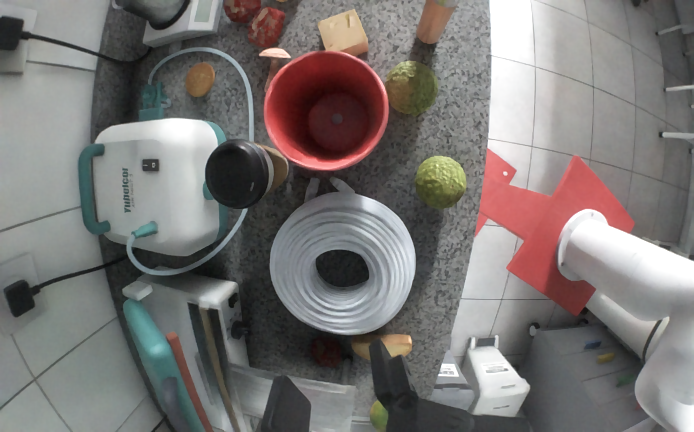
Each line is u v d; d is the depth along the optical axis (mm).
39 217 193
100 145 234
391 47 282
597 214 331
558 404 818
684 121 875
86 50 204
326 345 354
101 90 258
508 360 1372
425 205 320
